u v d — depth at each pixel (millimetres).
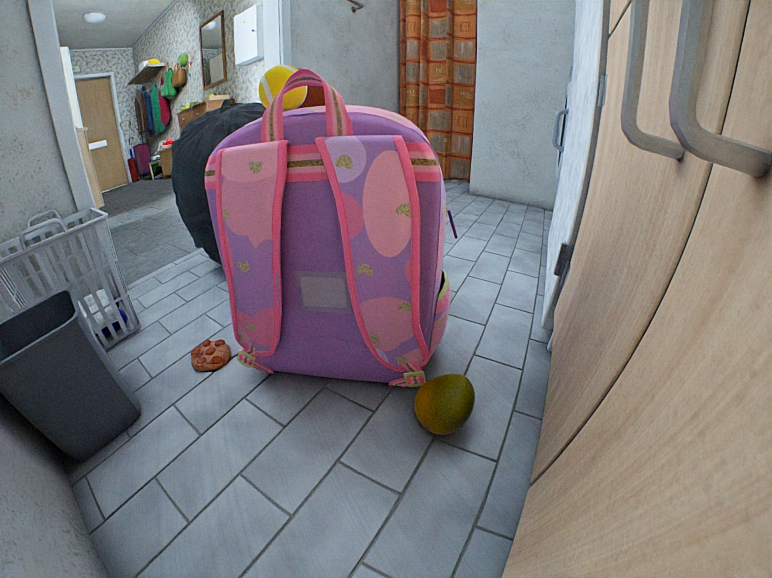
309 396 459
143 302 688
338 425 412
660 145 102
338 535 269
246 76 2303
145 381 448
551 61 1105
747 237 53
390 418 425
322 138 276
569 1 890
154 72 2956
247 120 655
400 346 396
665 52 106
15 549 94
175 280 799
